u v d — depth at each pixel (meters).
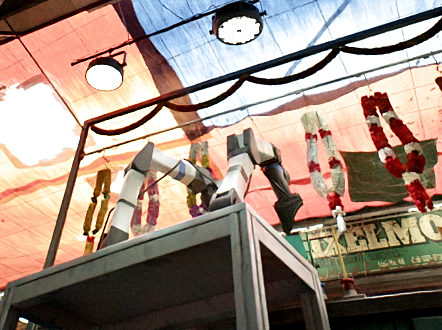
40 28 2.926
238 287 0.747
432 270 4.698
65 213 2.673
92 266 0.969
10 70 3.402
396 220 5.139
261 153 1.445
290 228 1.392
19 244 5.079
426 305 0.997
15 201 4.468
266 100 2.566
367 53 2.555
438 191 4.379
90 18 3.095
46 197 4.426
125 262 0.923
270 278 1.019
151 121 3.700
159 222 4.805
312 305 0.946
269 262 0.887
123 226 1.246
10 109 3.527
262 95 3.410
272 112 3.529
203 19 3.012
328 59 2.643
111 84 2.625
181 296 1.095
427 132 3.765
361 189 4.246
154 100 3.013
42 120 3.623
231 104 3.502
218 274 1.015
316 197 4.466
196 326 1.172
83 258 0.998
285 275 0.919
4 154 3.999
